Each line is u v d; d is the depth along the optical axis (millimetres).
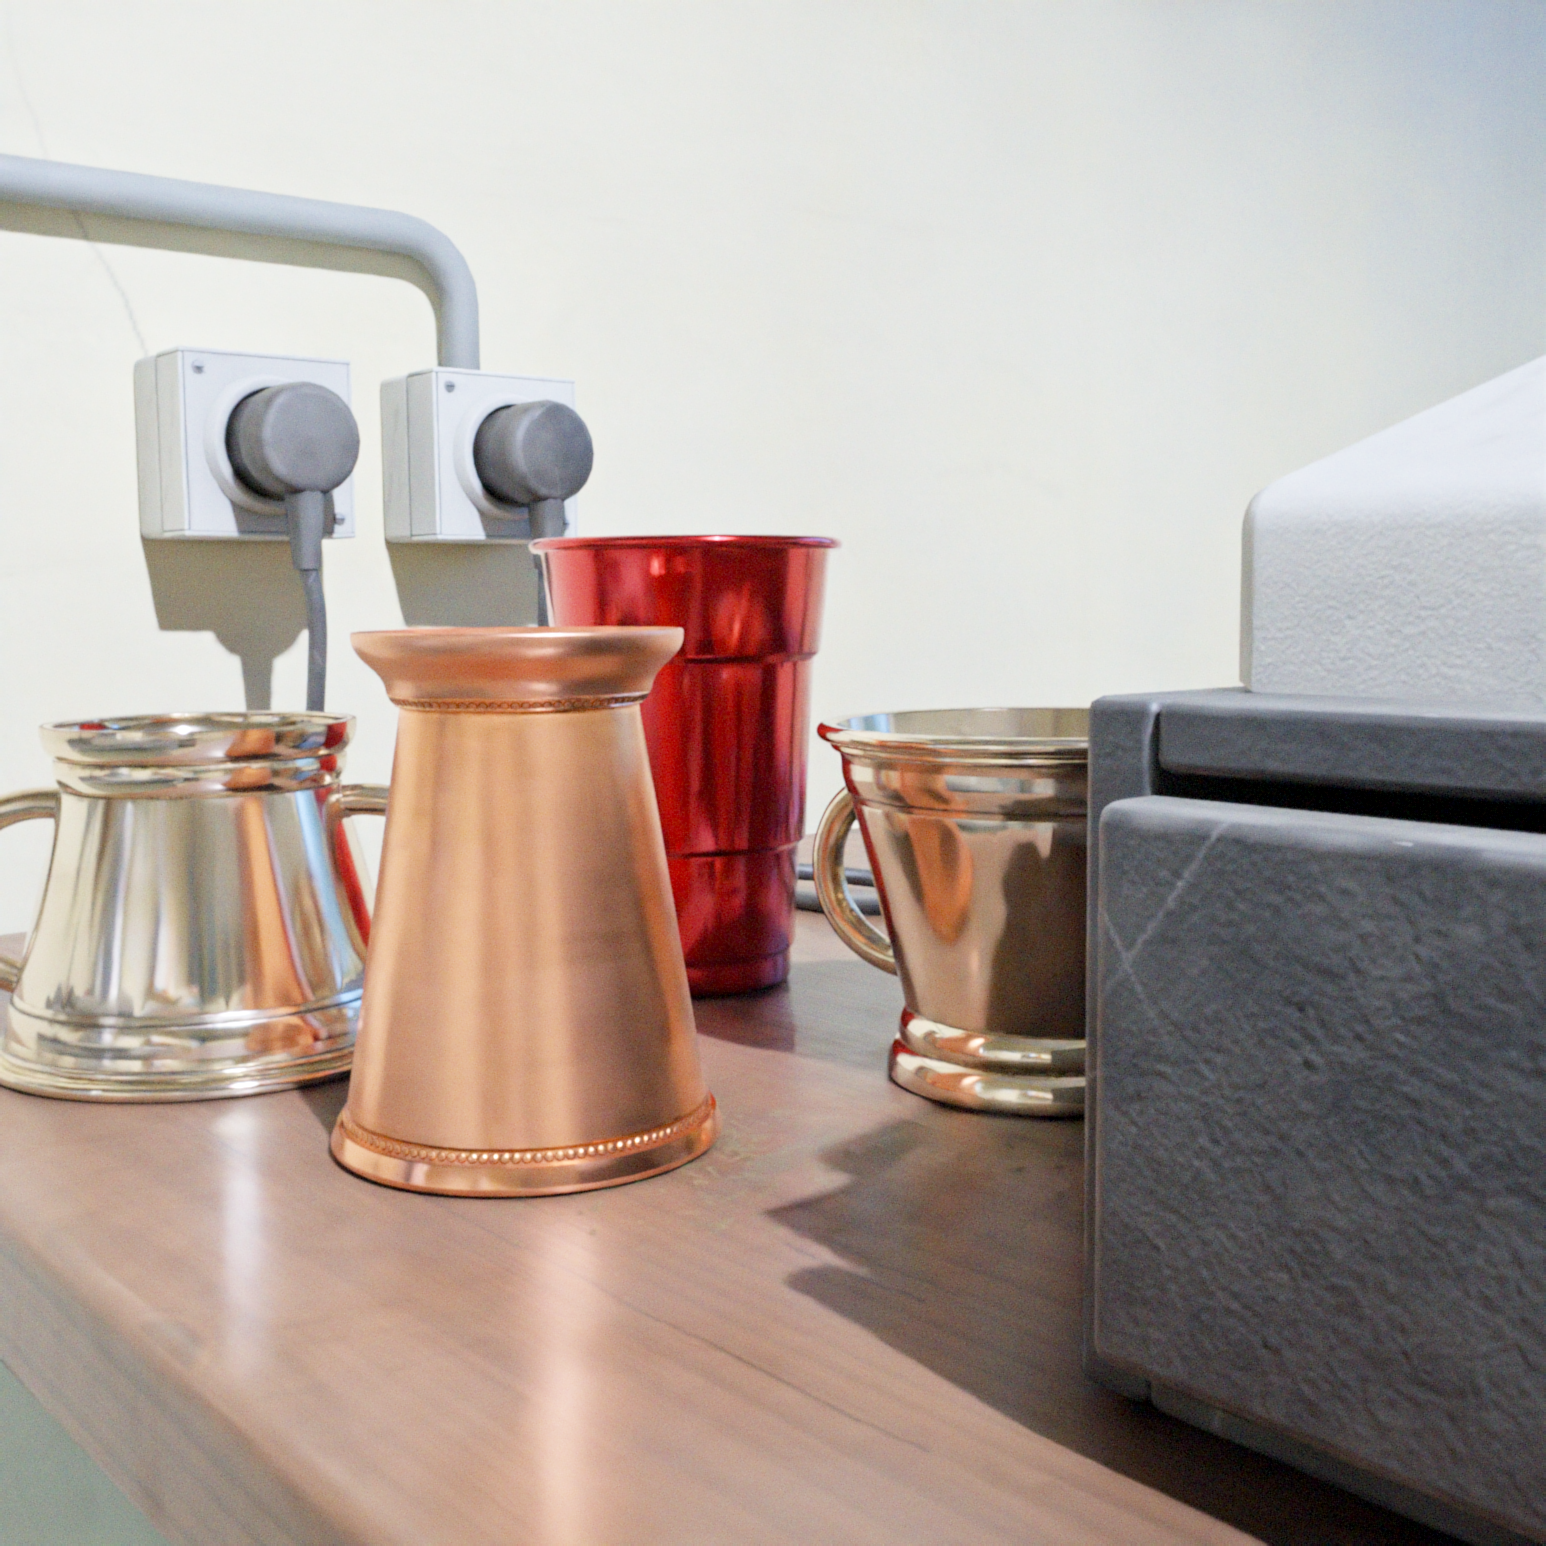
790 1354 264
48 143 620
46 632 631
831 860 453
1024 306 946
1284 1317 204
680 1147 349
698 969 495
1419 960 187
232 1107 395
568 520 715
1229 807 211
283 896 418
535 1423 243
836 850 453
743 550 474
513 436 659
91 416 636
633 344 785
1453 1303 187
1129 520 1015
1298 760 215
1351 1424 198
